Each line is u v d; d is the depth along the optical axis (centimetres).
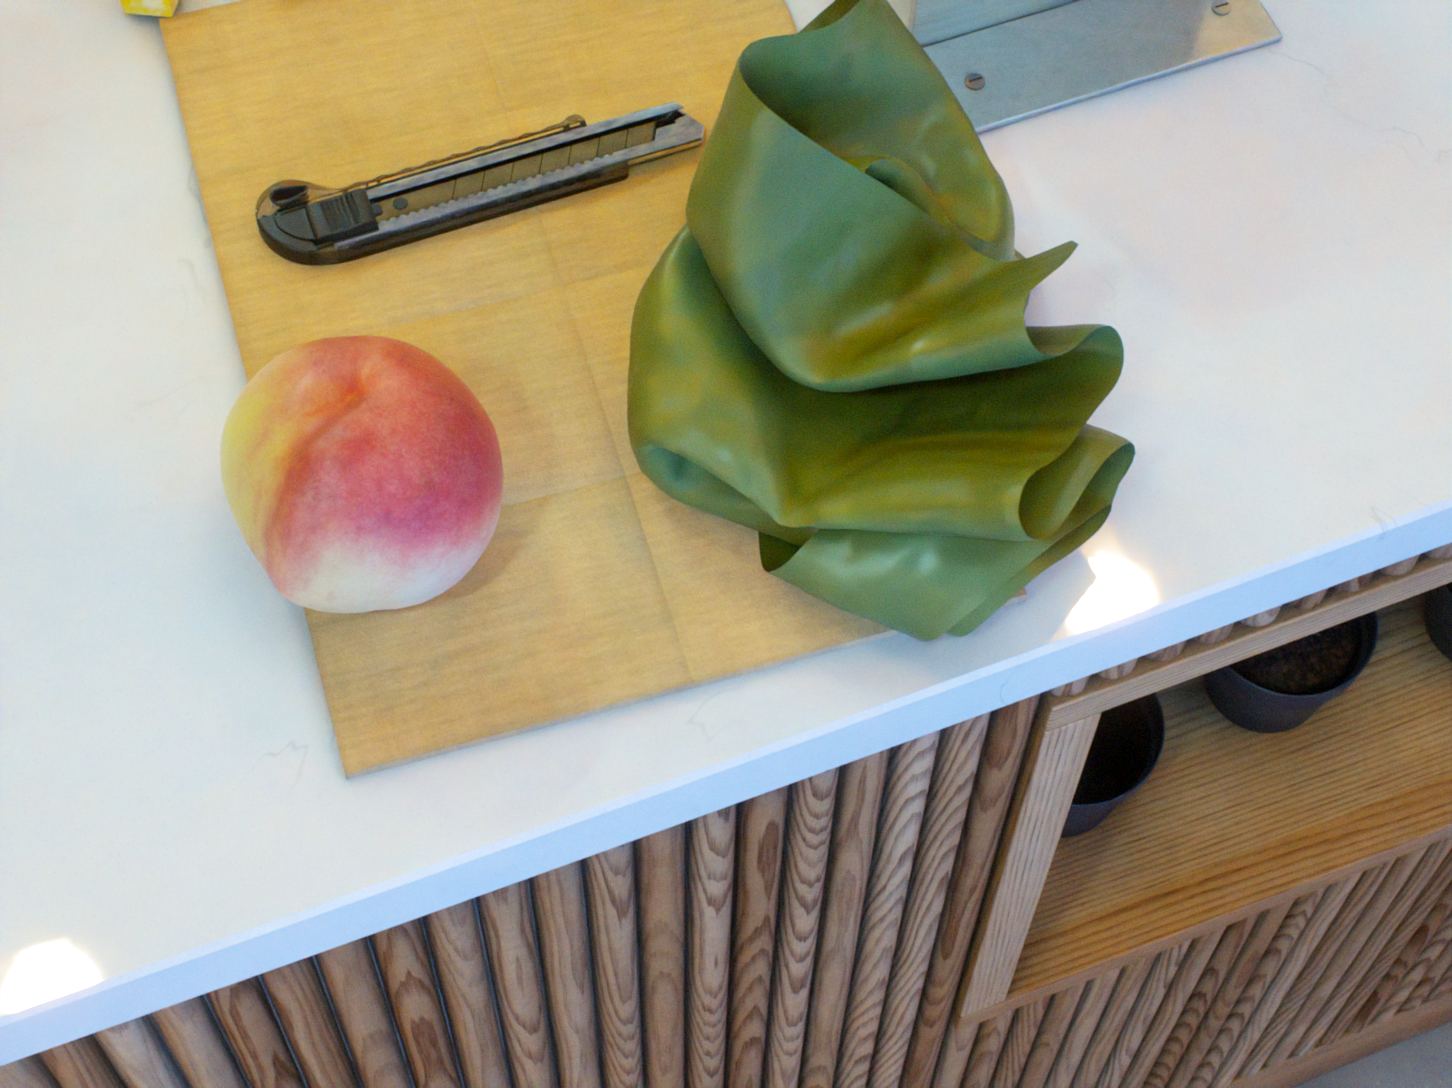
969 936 109.1
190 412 80.6
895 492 73.4
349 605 73.2
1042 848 101.9
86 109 86.5
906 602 74.9
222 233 83.6
